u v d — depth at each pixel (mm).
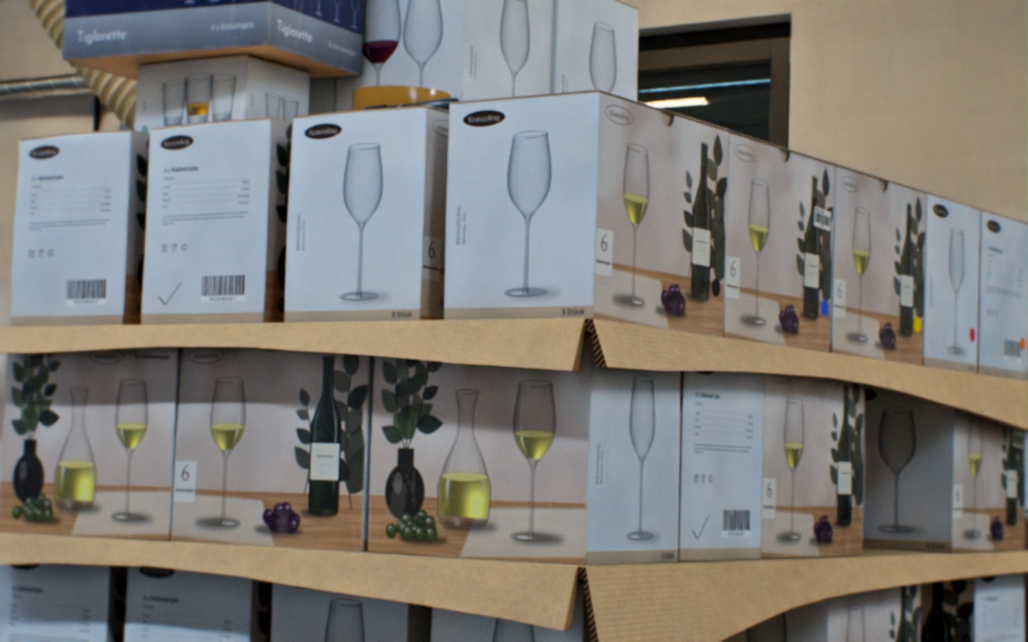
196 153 2373
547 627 2076
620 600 2077
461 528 2139
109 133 2451
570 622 2030
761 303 2371
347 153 2257
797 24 8207
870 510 2872
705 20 8432
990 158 7738
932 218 2767
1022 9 7715
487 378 2135
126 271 2423
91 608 2409
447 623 2140
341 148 2262
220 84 2459
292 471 2264
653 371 2169
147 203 2411
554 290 2100
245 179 2331
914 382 2665
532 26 2624
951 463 2814
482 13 2531
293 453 2265
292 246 2289
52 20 3354
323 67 2515
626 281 2127
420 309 2192
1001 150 7717
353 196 2248
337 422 2235
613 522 2099
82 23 2513
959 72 7828
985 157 7748
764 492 2370
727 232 2305
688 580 2195
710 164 2272
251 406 2302
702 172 2257
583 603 2056
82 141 2472
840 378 2478
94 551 2379
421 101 2390
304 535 2248
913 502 2839
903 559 2650
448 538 2147
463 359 2112
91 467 2426
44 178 2502
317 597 2233
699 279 2250
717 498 2278
